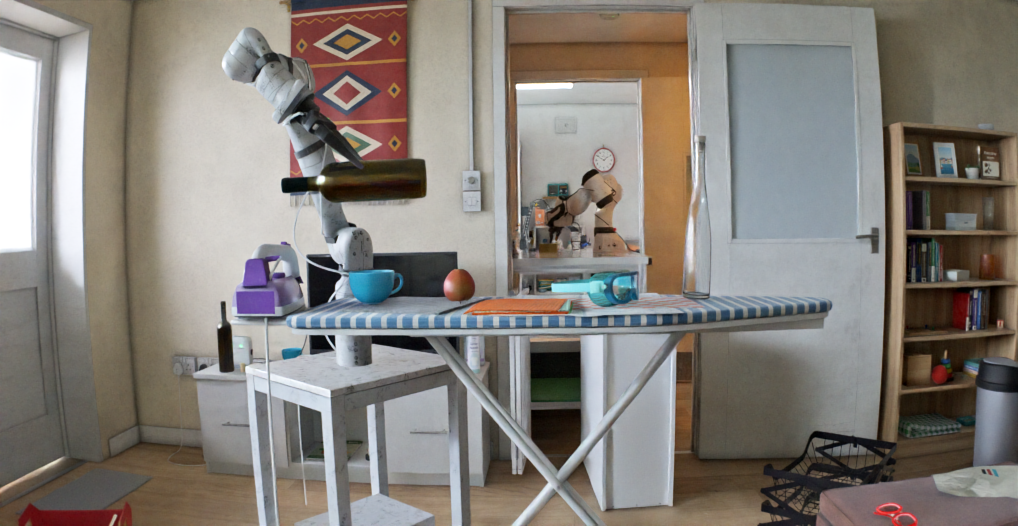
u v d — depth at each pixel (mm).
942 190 3111
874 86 2933
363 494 2845
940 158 2968
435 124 3243
